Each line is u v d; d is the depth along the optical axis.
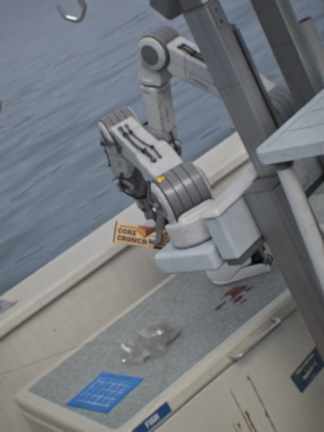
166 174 1.950
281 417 2.376
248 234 1.897
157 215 2.517
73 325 2.834
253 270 2.563
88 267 2.822
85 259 2.843
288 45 1.950
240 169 3.146
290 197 1.727
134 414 2.188
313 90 1.972
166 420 2.203
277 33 1.951
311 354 2.422
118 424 2.181
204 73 2.233
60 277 2.799
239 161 3.106
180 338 2.436
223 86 1.843
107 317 2.894
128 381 2.348
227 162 3.085
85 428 2.244
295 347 2.395
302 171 2.030
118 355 2.518
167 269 2.006
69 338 2.828
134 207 3.096
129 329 2.639
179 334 2.460
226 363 2.279
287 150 1.652
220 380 2.275
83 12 2.050
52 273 2.869
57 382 2.543
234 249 1.868
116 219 3.068
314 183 2.065
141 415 2.171
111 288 2.899
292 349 2.390
